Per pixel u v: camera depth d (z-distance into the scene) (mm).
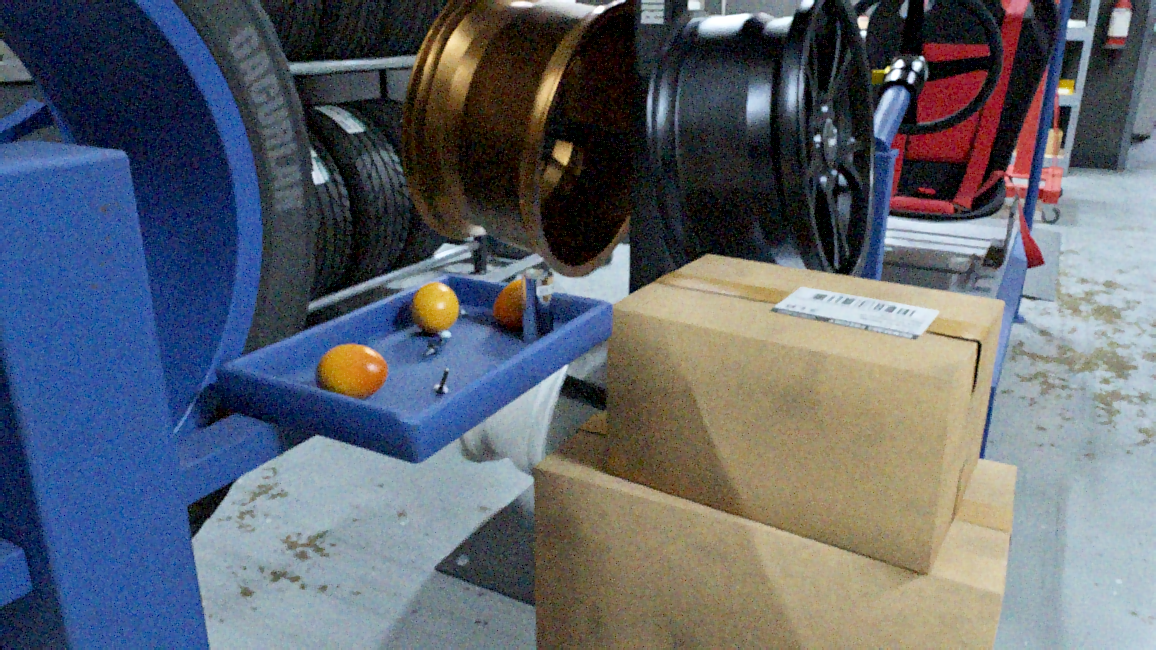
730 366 866
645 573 976
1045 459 2067
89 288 489
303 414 639
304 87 3269
